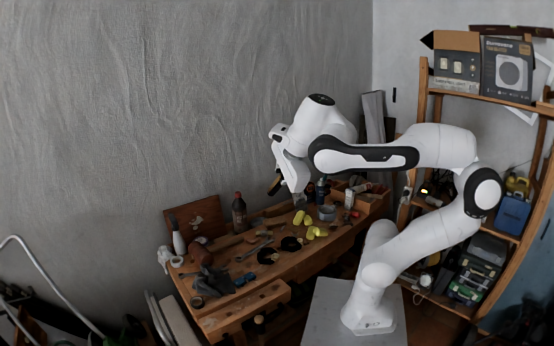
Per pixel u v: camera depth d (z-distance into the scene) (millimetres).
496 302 888
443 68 1006
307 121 574
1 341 349
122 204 890
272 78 1215
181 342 654
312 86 1413
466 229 420
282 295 780
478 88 873
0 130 471
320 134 552
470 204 379
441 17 1179
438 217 477
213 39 954
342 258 1509
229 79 1064
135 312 1021
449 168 451
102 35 655
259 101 1207
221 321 652
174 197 1045
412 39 1436
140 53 779
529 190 901
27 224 603
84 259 801
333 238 1085
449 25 1156
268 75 1195
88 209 791
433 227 473
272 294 773
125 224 916
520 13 679
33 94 542
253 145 1257
